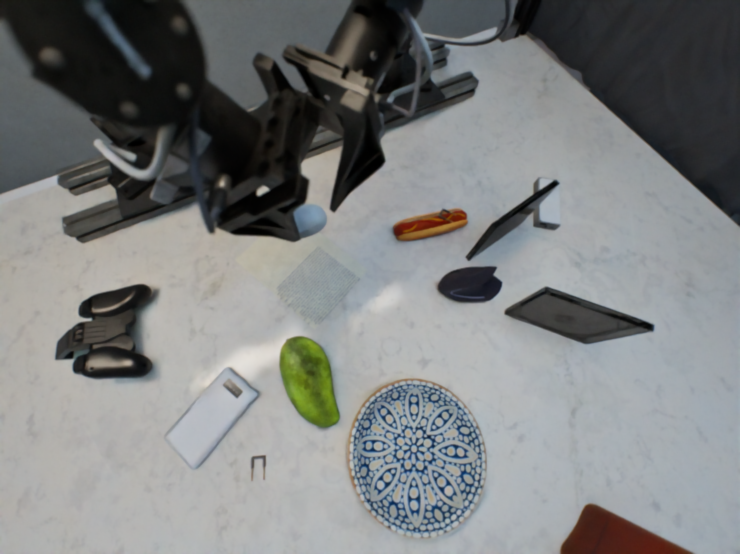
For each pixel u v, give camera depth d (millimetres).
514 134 663
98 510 411
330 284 532
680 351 487
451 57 760
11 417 454
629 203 594
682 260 548
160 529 403
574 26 696
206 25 1291
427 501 407
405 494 412
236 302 521
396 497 409
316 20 1459
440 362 482
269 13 1352
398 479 418
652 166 629
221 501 414
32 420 453
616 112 1011
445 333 500
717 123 557
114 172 569
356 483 396
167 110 119
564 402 460
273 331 502
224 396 449
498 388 467
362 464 415
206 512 410
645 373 475
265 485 421
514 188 609
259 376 475
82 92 103
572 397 462
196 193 164
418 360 483
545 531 401
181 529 403
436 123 676
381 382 471
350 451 410
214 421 437
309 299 522
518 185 611
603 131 665
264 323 507
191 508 411
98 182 600
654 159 635
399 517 388
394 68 602
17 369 480
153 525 404
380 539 398
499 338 496
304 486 420
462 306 517
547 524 403
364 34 242
